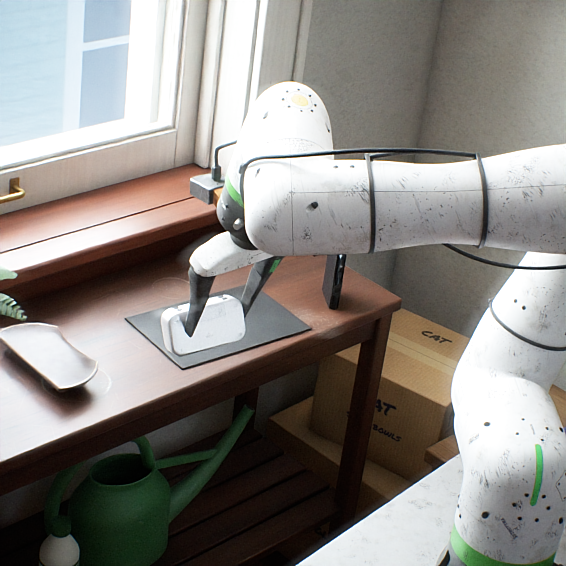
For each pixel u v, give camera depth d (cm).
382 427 245.1
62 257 200.2
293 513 232.7
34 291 204.9
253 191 145.3
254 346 198.8
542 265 170.2
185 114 228.5
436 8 246.8
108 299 206.0
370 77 242.2
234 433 221.0
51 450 173.8
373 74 242.4
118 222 211.8
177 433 248.6
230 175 159.6
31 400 180.6
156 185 225.0
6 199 204.8
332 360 246.6
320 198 142.8
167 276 214.3
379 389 242.4
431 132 257.9
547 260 169.7
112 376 187.9
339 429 251.5
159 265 217.2
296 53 221.8
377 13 235.7
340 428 251.3
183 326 177.5
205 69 225.3
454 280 263.8
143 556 214.0
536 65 235.9
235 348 197.4
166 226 213.1
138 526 210.0
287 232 143.4
